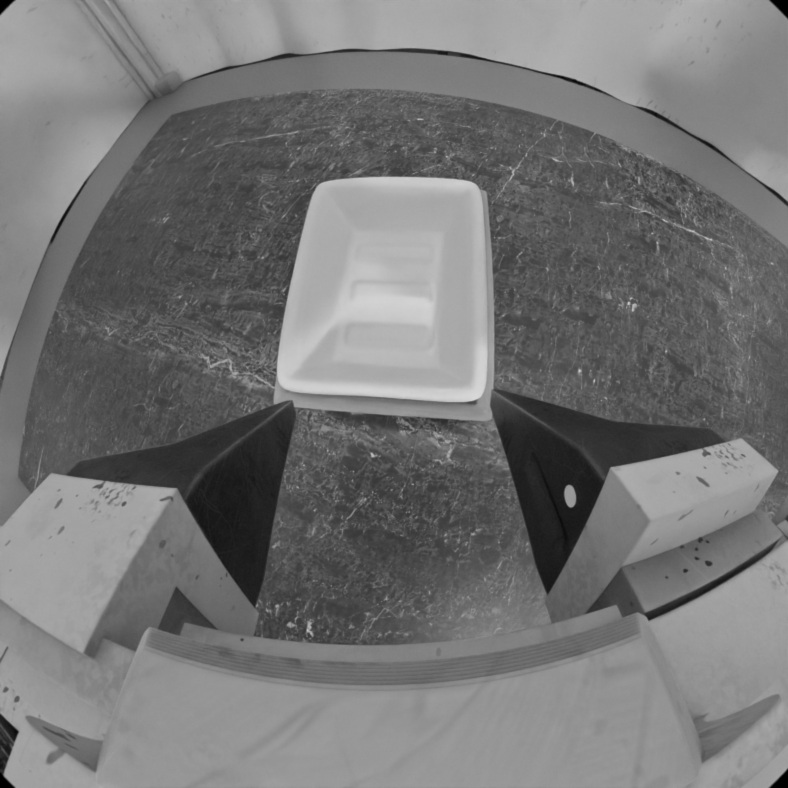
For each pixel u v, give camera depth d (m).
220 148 0.227
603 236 0.178
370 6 0.182
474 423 0.168
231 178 0.216
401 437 0.170
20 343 0.228
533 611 0.147
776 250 0.161
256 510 0.067
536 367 0.169
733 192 0.175
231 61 0.261
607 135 0.194
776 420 0.142
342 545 0.164
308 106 0.225
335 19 0.204
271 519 0.075
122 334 0.202
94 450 0.190
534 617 0.147
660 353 0.163
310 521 0.167
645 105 0.196
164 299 0.202
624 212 0.180
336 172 0.204
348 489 0.169
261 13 0.192
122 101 0.245
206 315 0.194
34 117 0.139
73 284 0.224
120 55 0.184
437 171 0.196
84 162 0.247
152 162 0.240
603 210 0.181
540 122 0.200
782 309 0.153
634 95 0.188
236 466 0.060
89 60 0.154
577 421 0.063
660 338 0.164
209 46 0.231
